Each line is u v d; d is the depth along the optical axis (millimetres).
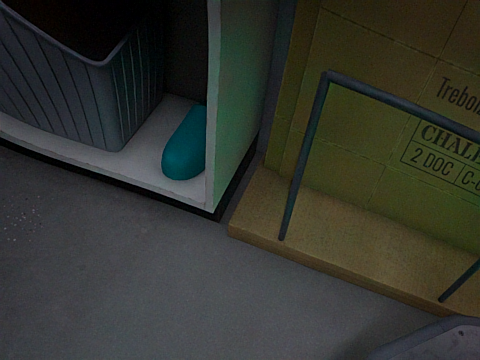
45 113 725
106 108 672
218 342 758
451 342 544
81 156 765
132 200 852
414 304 874
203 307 782
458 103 674
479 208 833
